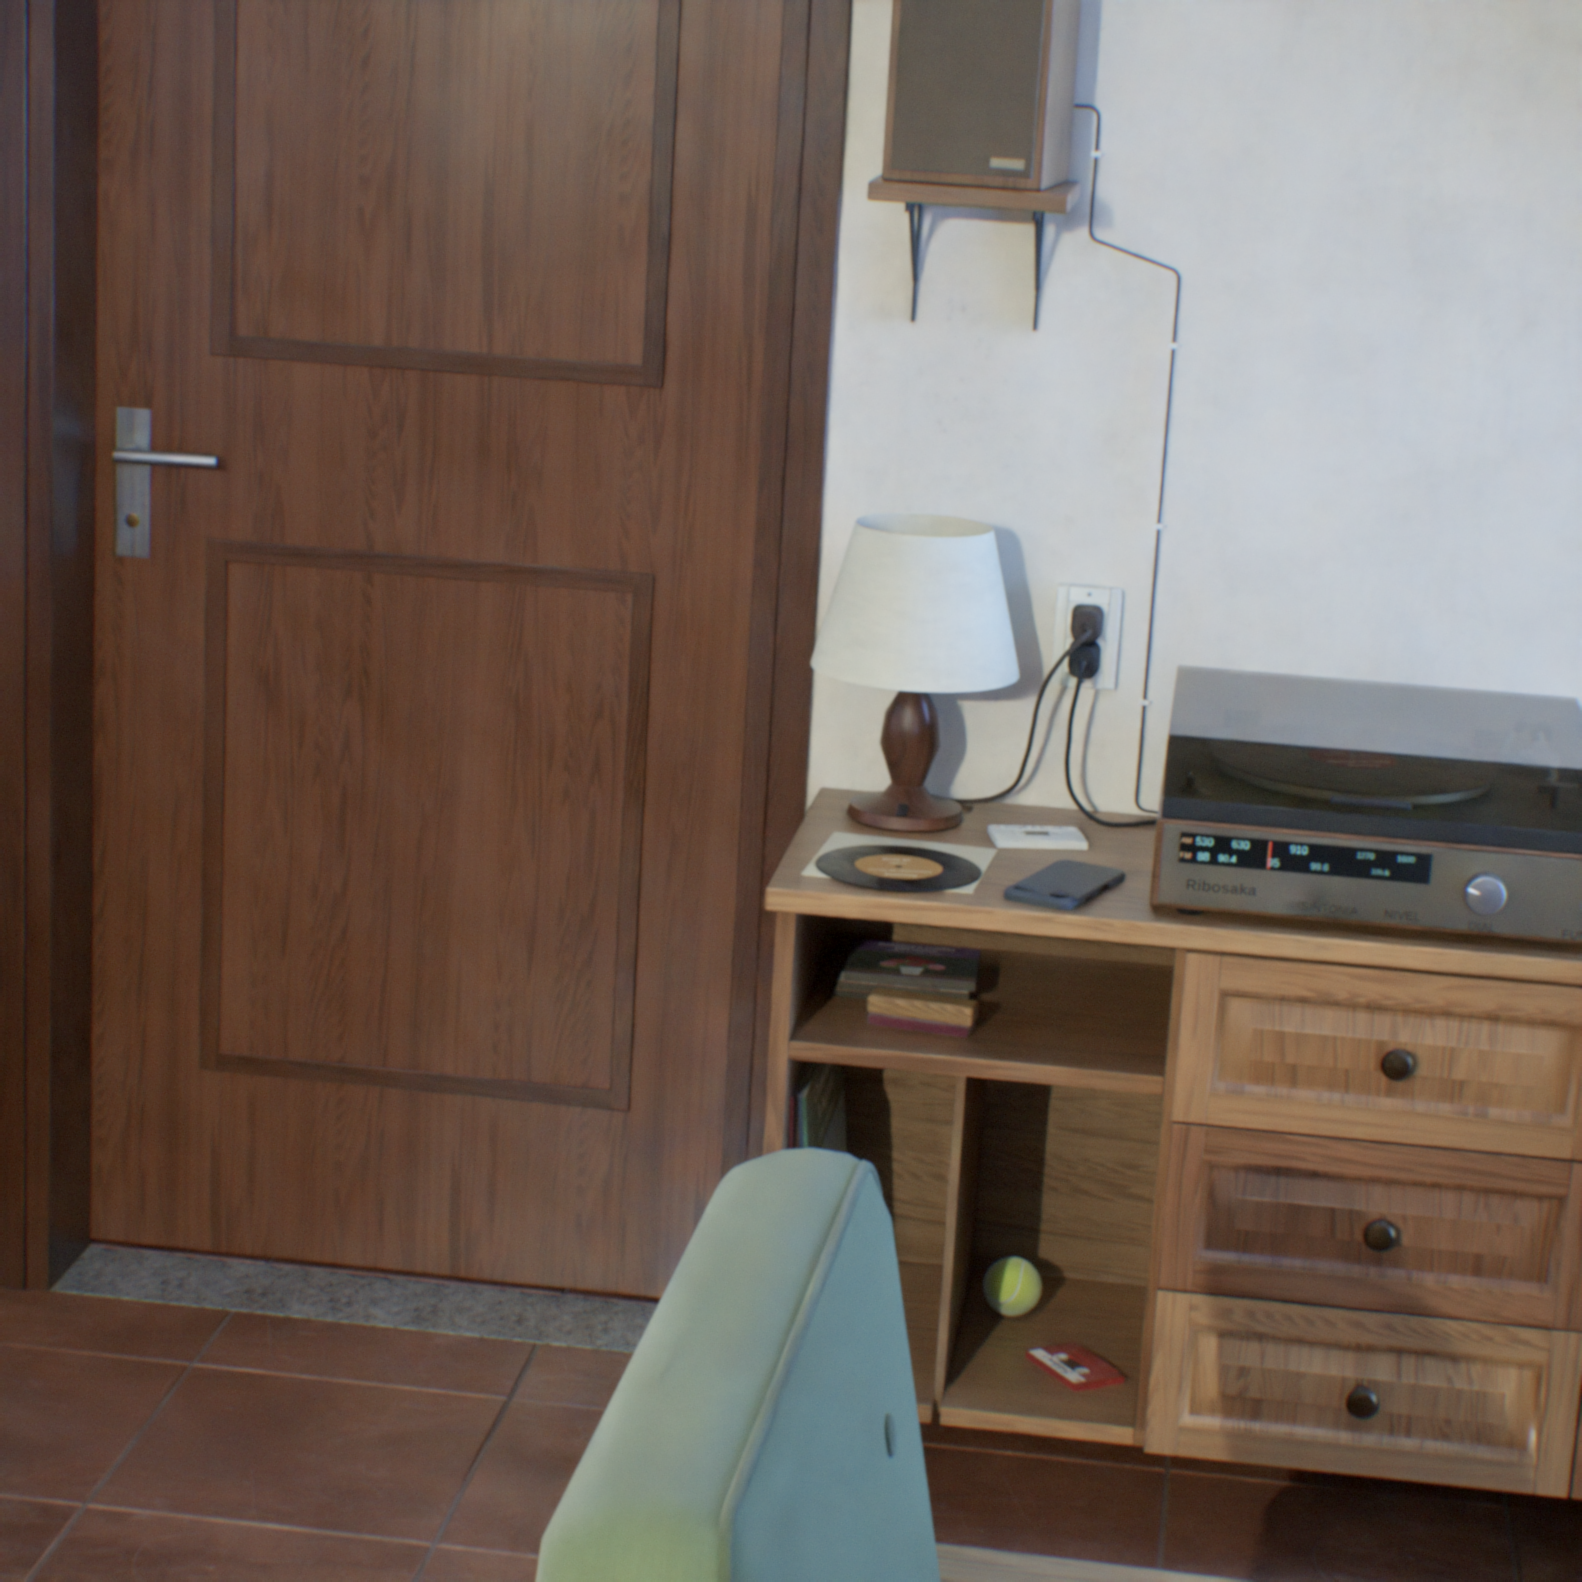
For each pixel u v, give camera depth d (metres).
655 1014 4.243
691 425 4.064
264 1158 4.358
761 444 3.898
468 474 4.114
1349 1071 3.530
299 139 4.046
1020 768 3.893
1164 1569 3.710
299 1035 4.312
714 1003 4.229
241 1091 4.340
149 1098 4.360
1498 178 3.728
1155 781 3.935
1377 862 3.479
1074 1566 2.382
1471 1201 3.549
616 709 4.158
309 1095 4.329
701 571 4.104
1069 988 3.855
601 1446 1.830
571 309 4.050
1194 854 3.502
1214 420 3.829
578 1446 3.924
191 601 4.197
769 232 3.998
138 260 4.106
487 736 4.187
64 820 4.168
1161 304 3.807
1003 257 3.818
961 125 3.596
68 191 3.989
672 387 4.056
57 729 4.114
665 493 4.087
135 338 4.129
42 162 3.932
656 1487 1.751
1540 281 3.747
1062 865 3.674
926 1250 4.087
